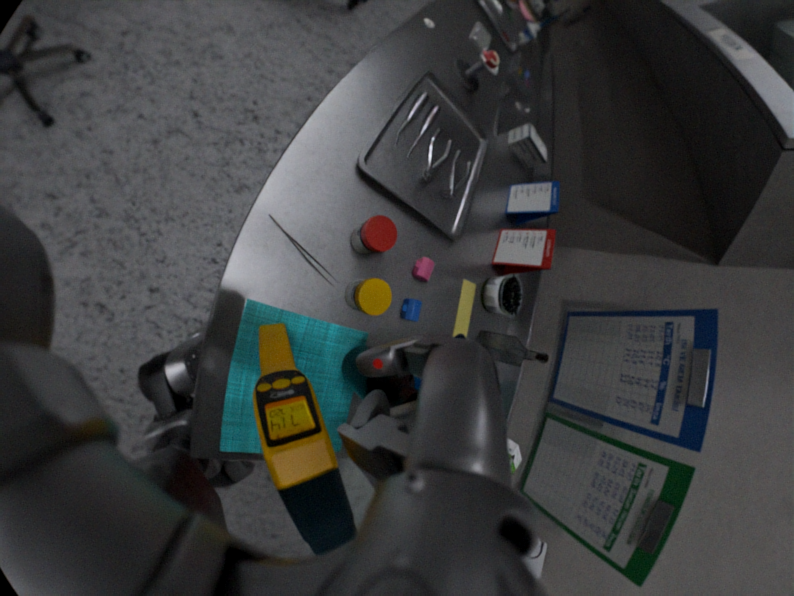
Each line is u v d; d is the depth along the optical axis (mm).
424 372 105
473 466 59
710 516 158
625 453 273
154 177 440
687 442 195
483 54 349
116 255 374
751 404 181
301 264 238
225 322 180
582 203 551
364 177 284
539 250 464
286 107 771
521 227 624
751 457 151
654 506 191
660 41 254
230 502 644
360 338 299
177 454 146
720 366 242
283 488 78
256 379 202
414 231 355
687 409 214
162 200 484
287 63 701
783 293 171
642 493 217
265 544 715
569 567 274
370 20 933
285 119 784
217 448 162
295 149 212
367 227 237
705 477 196
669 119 382
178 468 132
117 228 364
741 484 145
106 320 354
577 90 657
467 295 459
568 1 917
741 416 188
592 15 689
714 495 171
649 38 308
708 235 301
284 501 79
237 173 691
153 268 493
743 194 161
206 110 519
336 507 97
